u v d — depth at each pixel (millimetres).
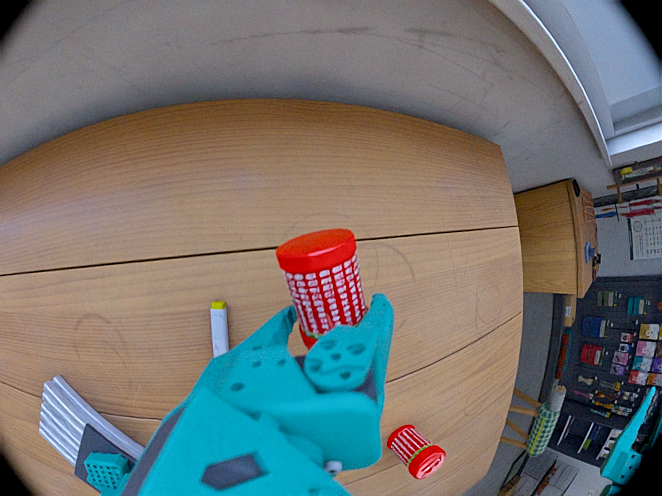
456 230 260
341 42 154
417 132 255
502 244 293
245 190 190
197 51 133
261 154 196
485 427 272
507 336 289
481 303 267
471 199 275
